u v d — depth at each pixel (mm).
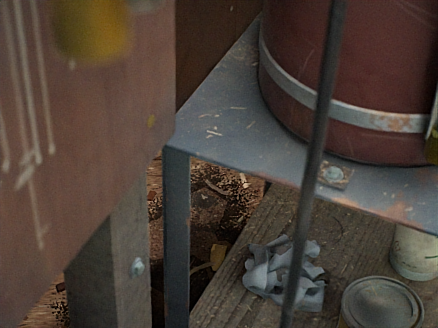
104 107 555
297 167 808
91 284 737
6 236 491
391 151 785
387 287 1007
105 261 709
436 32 702
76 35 215
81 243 585
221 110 869
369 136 778
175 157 841
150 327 830
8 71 443
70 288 755
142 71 591
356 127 777
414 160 791
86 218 580
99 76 536
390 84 738
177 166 847
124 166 612
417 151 784
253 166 807
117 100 569
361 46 723
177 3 1488
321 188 787
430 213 766
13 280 514
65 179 536
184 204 876
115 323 757
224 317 1040
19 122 467
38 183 506
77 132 531
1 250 491
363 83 745
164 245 930
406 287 1003
